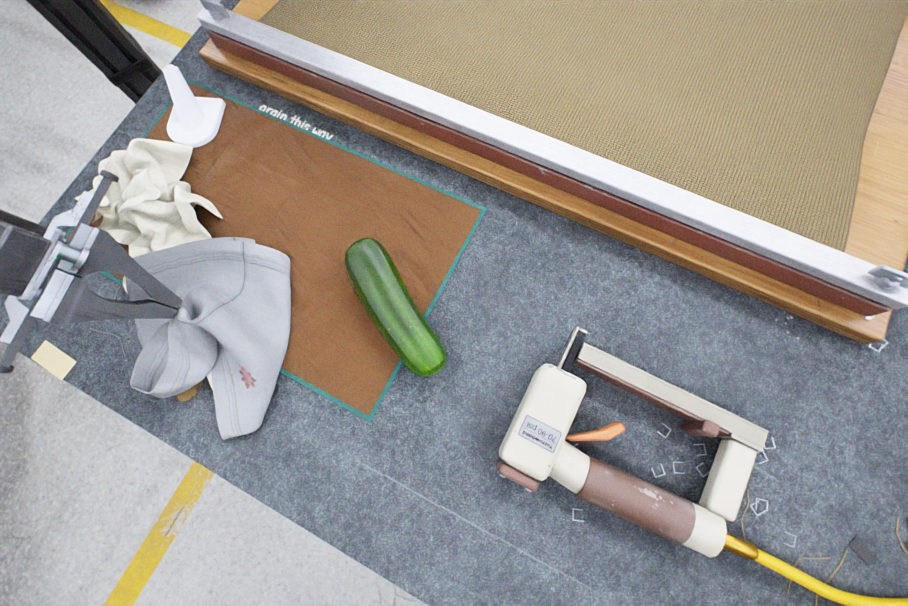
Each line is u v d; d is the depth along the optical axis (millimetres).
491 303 433
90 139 1562
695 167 410
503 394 408
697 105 443
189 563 1168
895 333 407
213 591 1147
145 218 443
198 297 405
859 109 429
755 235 374
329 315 436
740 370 404
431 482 390
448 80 451
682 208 384
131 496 1222
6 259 263
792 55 442
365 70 442
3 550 1199
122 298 453
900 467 376
